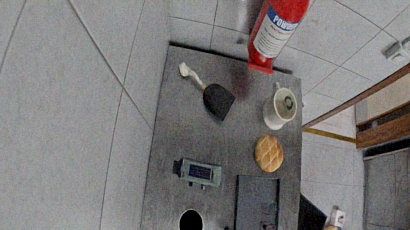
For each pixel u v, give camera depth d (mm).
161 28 608
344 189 1568
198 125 708
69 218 204
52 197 170
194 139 697
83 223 241
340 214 1442
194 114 716
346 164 1624
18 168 120
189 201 650
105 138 303
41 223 150
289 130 724
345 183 1582
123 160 405
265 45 527
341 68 700
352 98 872
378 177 1380
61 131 182
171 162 675
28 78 126
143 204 639
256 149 682
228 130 710
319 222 1270
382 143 1381
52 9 141
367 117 1543
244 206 651
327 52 648
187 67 723
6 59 99
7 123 106
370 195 1493
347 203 1539
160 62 670
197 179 582
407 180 1030
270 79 765
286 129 724
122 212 423
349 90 822
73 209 214
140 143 536
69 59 182
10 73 105
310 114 1197
